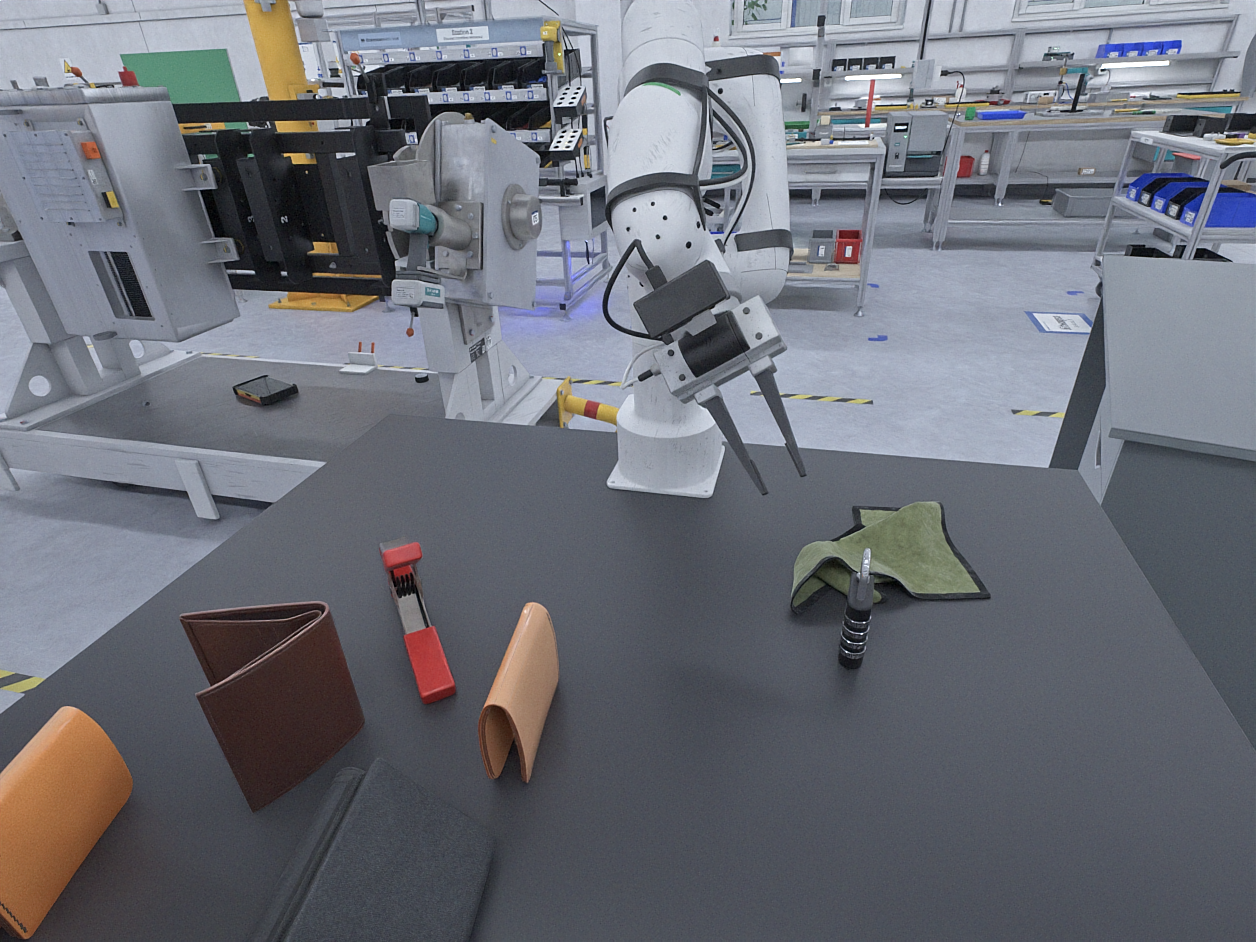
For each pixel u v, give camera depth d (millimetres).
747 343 580
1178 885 413
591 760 501
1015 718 520
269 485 2192
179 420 2430
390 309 4494
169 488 2328
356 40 3809
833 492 809
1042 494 788
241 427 2360
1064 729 510
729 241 721
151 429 2372
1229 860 425
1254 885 412
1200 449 1023
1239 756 487
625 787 481
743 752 503
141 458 2291
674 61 622
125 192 1967
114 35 9436
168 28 9187
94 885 437
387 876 371
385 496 839
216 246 2269
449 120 1872
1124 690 540
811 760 495
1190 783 470
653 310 526
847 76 7385
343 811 386
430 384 2640
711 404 610
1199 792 464
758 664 577
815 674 565
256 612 490
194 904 424
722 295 513
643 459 805
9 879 399
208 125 4747
